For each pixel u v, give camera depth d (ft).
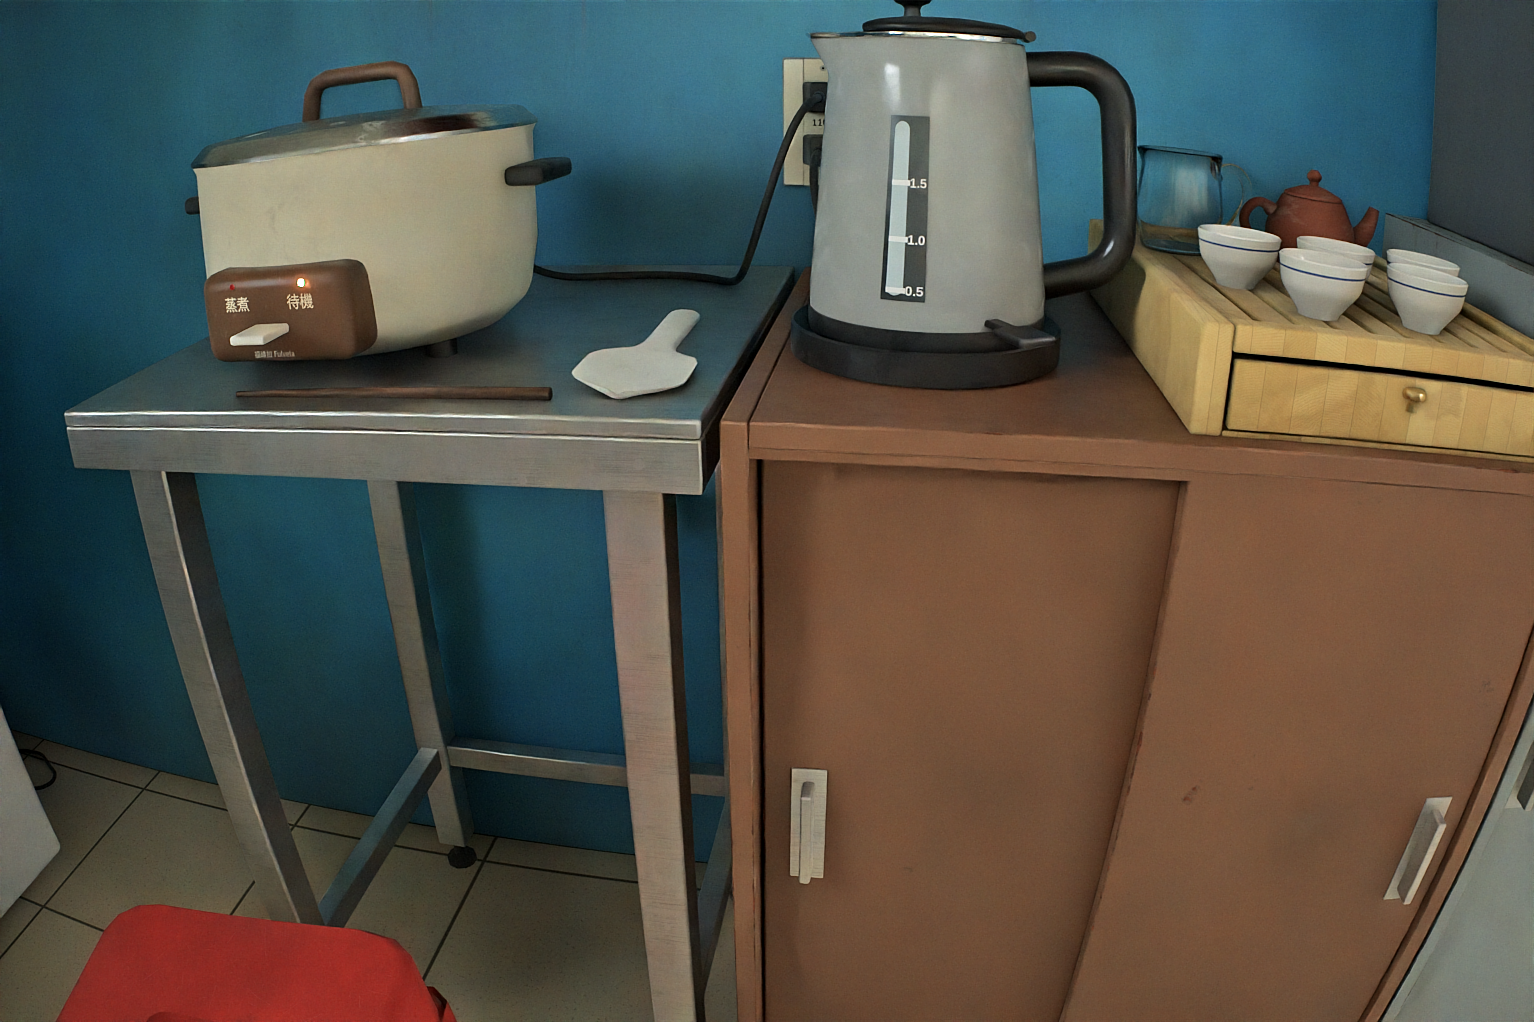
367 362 2.315
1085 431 1.818
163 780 4.663
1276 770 2.027
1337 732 1.968
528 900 4.096
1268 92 2.774
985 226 1.962
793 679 2.182
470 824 4.252
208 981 1.792
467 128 2.058
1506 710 1.890
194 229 3.477
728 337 2.422
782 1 2.910
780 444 1.878
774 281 3.018
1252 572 1.856
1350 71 2.684
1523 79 2.029
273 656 4.242
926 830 2.300
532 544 3.804
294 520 3.930
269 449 2.044
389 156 1.978
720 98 3.063
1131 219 2.077
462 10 3.037
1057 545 1.972
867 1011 2.590
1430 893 2.111
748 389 2.047
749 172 3.147
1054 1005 2.499
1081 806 2.216
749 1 2.923
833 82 2.029
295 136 1.922
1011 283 2.023
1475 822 1.996
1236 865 2.145
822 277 2.140
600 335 2.463
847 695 2.179
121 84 3.262
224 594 4.150
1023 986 2.479
